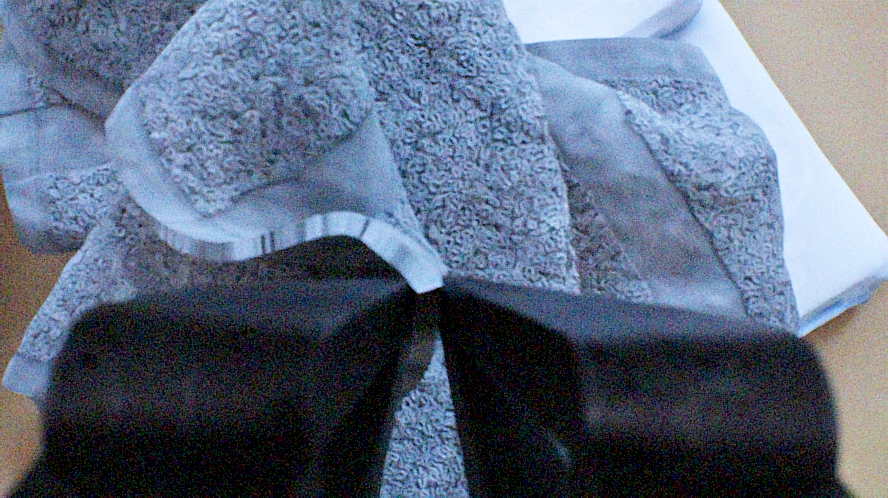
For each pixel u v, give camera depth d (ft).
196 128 0.489
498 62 0.543
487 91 0.544
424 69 0.545
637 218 0.565
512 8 0.608
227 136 0.487
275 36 0.456
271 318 0.176
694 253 0.566
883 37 0.641
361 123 0.489
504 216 0.560
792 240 0.618
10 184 0.601
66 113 0.603
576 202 0.575
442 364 0.593
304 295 0.239
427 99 0.548
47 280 0.698
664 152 0.539
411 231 0.529
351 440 0.300
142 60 0.554
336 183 0.498
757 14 0.645
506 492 0.280
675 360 0.167
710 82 0.586
